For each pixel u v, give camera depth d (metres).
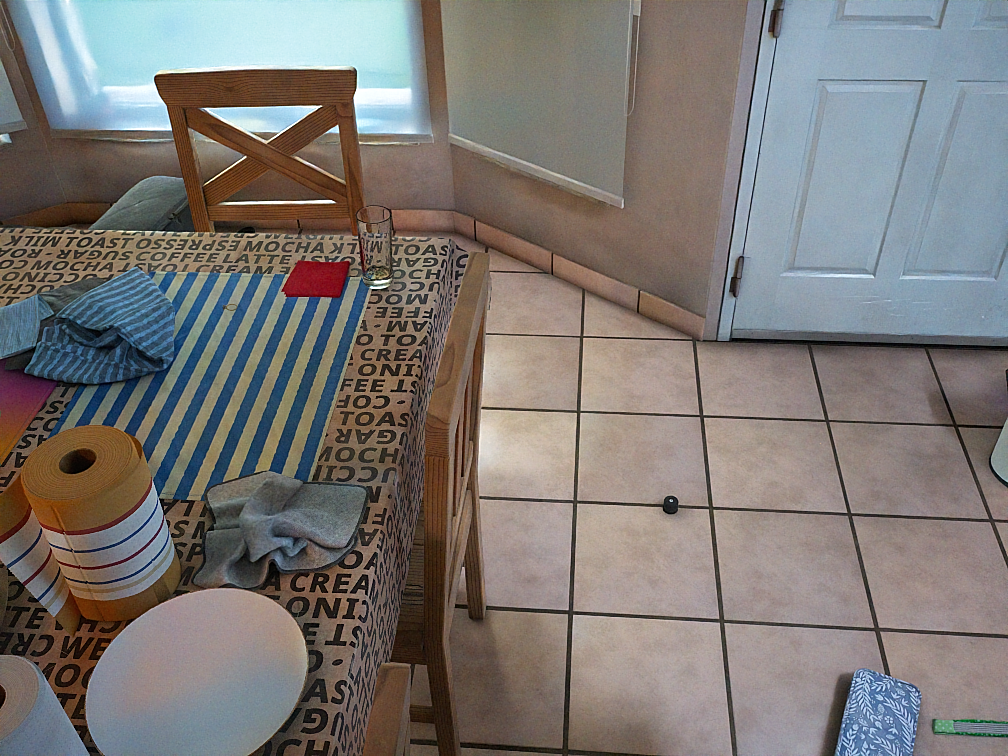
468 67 2.948
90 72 3.146
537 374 2.857
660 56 2.533
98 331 1.758
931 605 2.209
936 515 2.408
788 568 2.299
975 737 1.967
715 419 2.690
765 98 2.443
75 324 1.750
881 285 2.774
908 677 2.073
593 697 2.060
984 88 2.387
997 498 2.443
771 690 2.060
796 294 2.819
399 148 3.271
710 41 2.416
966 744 1.956
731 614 2.207
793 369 2.839
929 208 2.608
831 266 2.748
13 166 3.365
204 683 1.220
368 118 3.165
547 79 2.769
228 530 1.379
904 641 2.140
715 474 2.534
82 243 2.014
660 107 2.616
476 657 2.142
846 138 2.497
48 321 1.789
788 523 2.403
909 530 2.375
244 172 2.438
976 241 2.656
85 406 1.630
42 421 1.607
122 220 2.979
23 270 1.947
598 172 2.825
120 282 1.850
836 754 1.904
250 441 1.555
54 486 1.166
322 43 3.015
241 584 1.331
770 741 1.974
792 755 1.950
